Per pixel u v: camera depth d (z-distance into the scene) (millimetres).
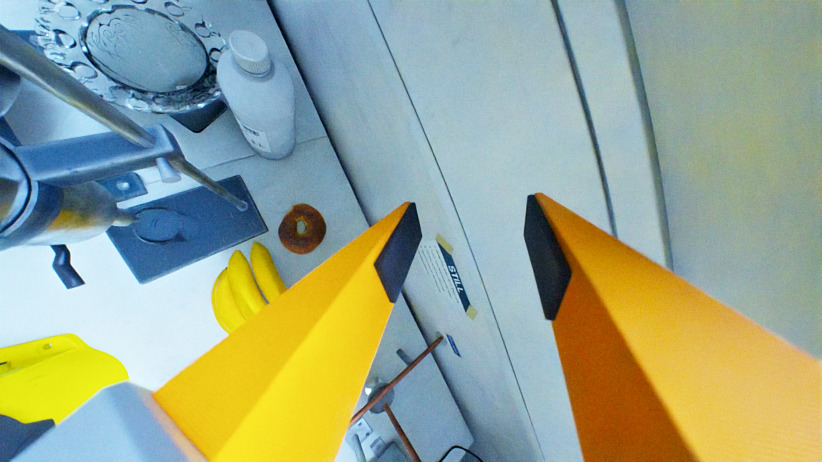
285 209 398
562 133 99
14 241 95
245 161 365
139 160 119
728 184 84
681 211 101
